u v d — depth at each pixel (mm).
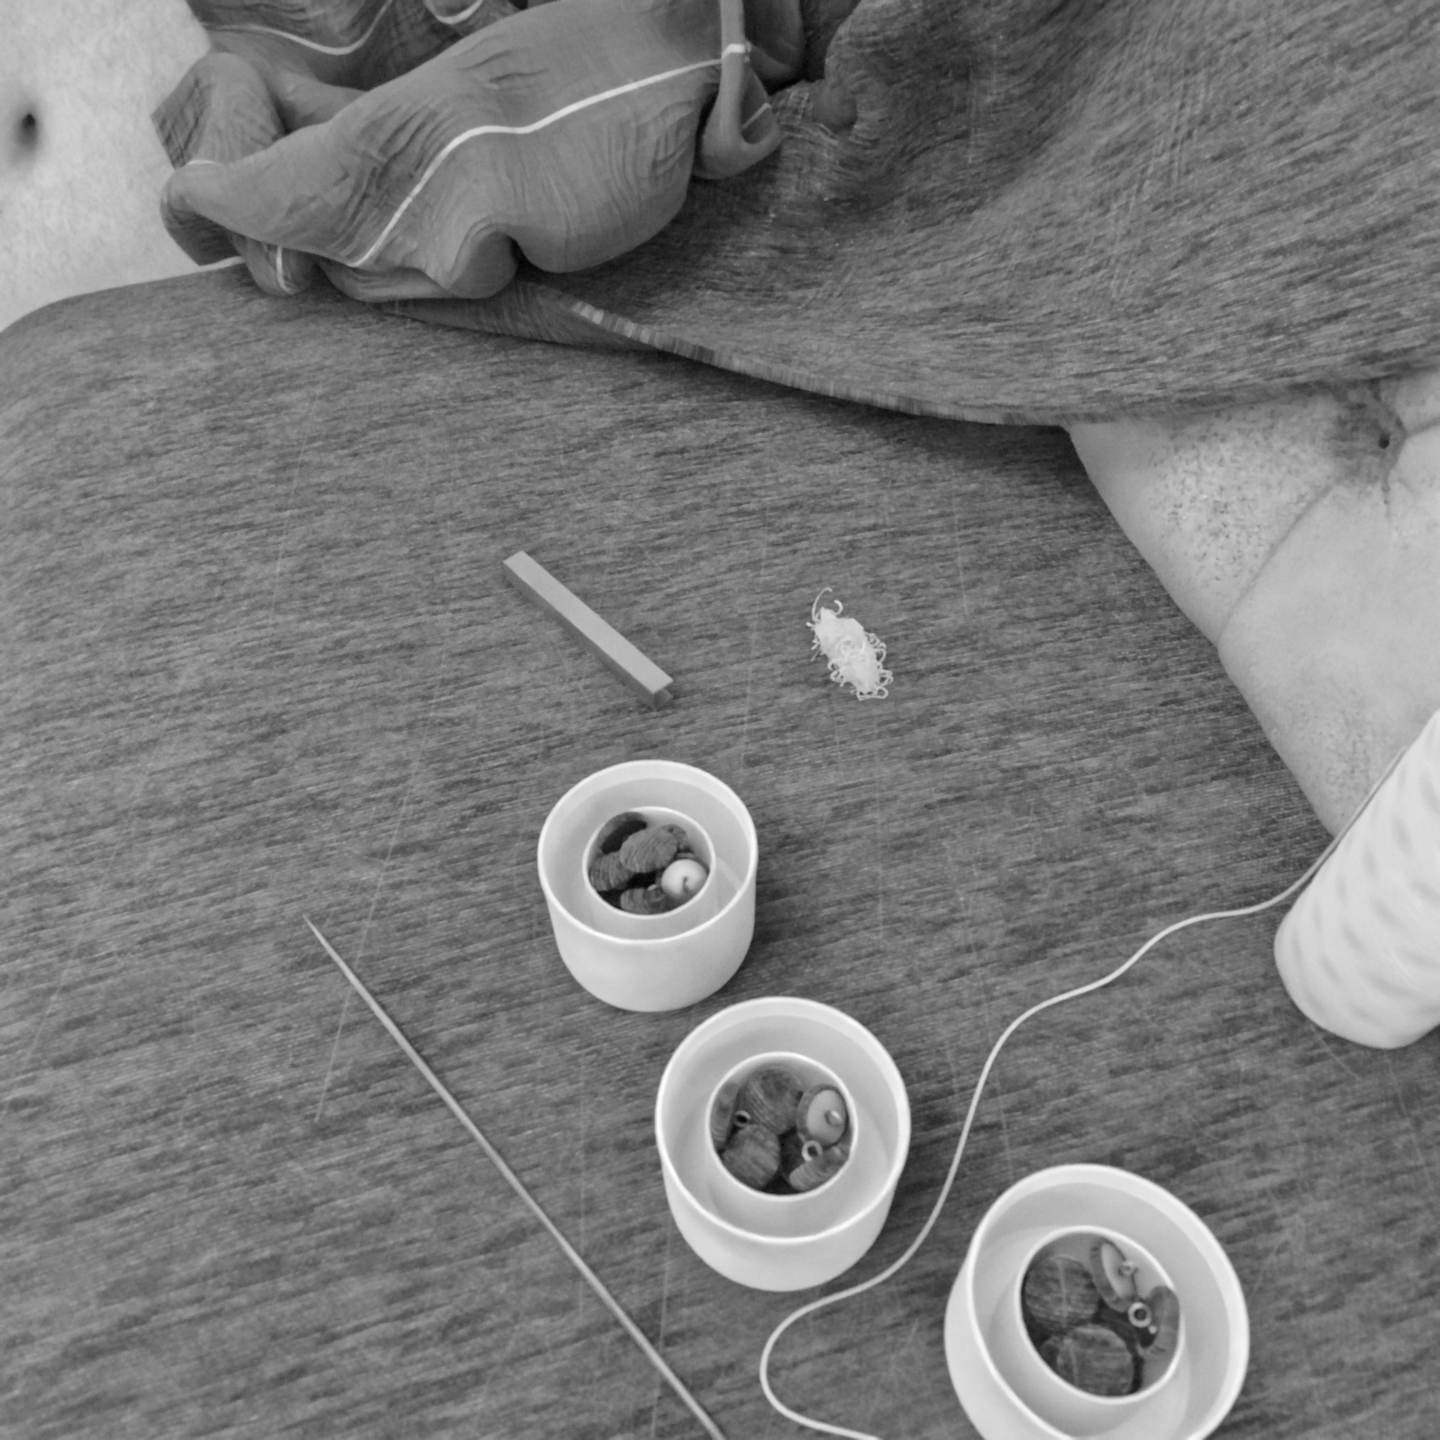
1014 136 622
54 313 715
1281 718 502
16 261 703
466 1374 359
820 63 698
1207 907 460
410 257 638
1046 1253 357
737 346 634
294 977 441
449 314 675
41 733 516
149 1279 379
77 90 649
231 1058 423
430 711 513
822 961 442
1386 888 382
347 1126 406
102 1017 435
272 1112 410
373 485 605
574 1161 397
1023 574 570
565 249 622
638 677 508
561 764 495
